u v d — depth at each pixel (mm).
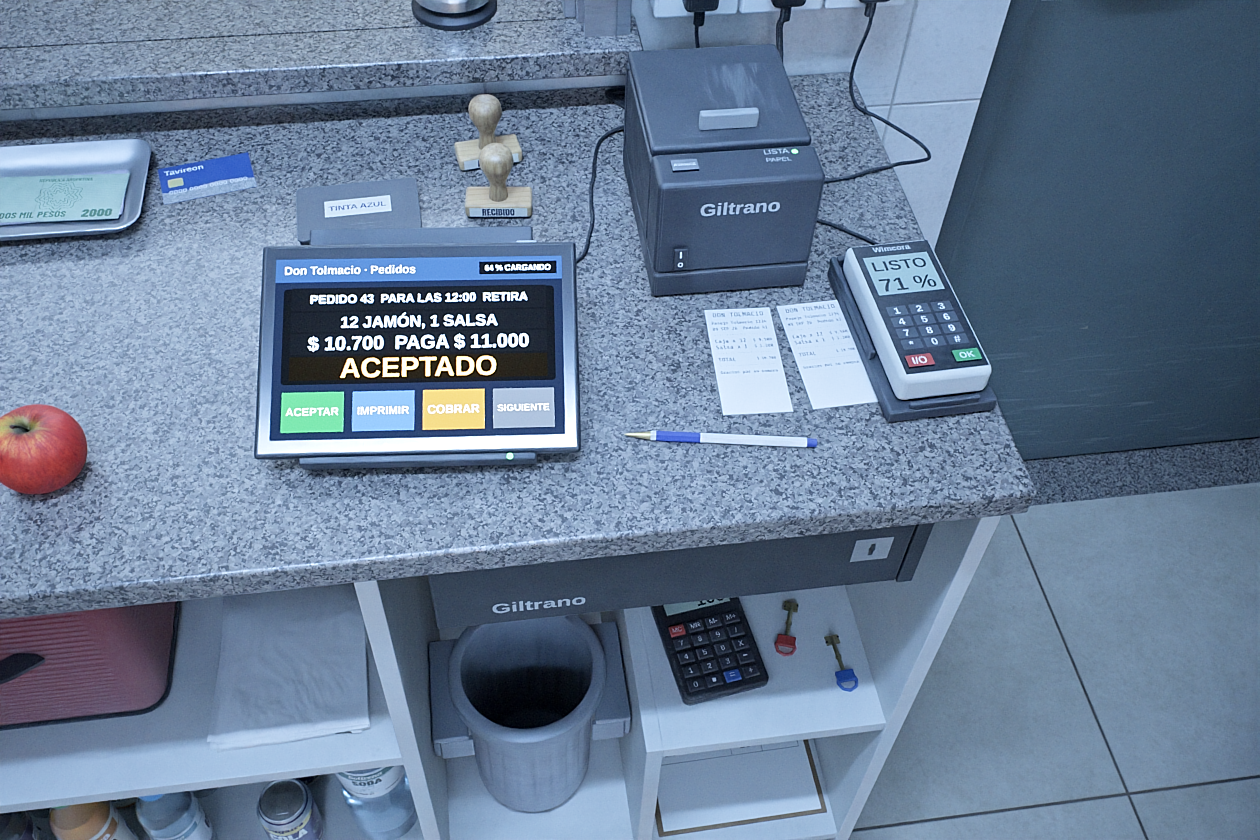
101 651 1111
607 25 1171
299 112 1217
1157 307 1823
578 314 1046
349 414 920
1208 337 1898
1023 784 1724
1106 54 1441
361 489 919
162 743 1202
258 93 1147
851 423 976
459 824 1543
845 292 1038
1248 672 1851
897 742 1760
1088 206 1635
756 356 1020
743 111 1000
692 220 995
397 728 1141
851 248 1046
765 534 927
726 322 1044
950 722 1783
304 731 1204
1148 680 1837
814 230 1027
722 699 1316
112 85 1119
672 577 979
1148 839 1680
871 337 1009
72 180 1131
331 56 1145
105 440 942
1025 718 1791
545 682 1573
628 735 1469
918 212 1475
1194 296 1815
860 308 1027
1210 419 2078
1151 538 2007
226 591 883
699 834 1544
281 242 1093
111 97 1128
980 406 979
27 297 1039
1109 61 1450
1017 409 1975
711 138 1001
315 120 1210
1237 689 1832
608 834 1541
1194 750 1766
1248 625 1905
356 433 916
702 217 994
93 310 1032
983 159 1462
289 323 936
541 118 1223
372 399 923
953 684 1823
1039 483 2074
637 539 907
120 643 1117
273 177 1151
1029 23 1391
